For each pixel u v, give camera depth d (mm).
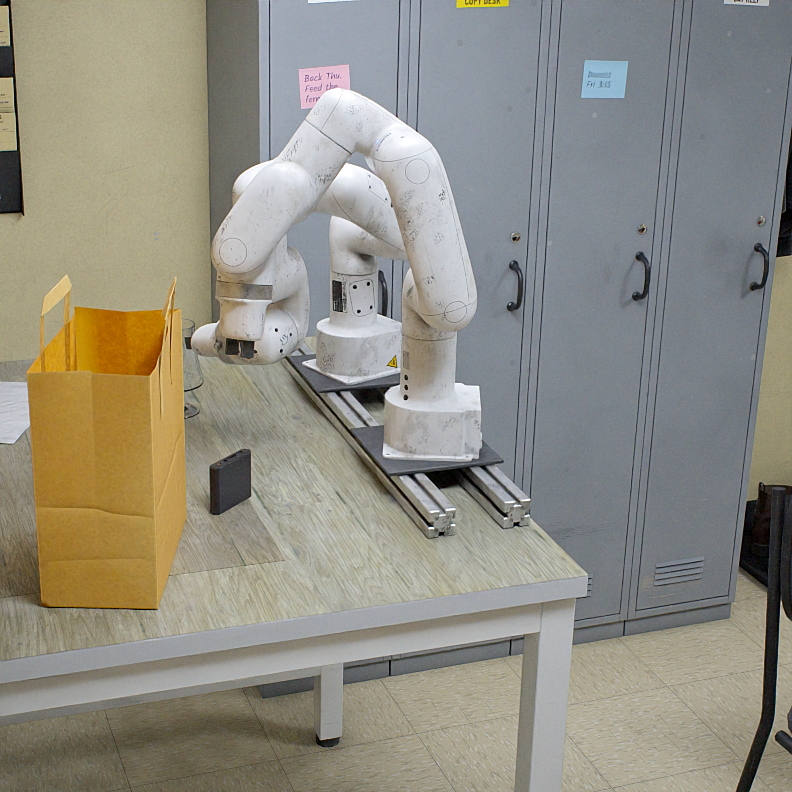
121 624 1729
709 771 3006
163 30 3063
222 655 1751
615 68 2991
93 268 3181
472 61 2876
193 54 3102
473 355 3101
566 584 1875
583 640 3481
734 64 3086
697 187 3156
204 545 1931
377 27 2785
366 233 2336
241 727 3110
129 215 3170
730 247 3239
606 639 3506
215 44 3028
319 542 1950
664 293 3218
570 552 3367
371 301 2409
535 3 2882
